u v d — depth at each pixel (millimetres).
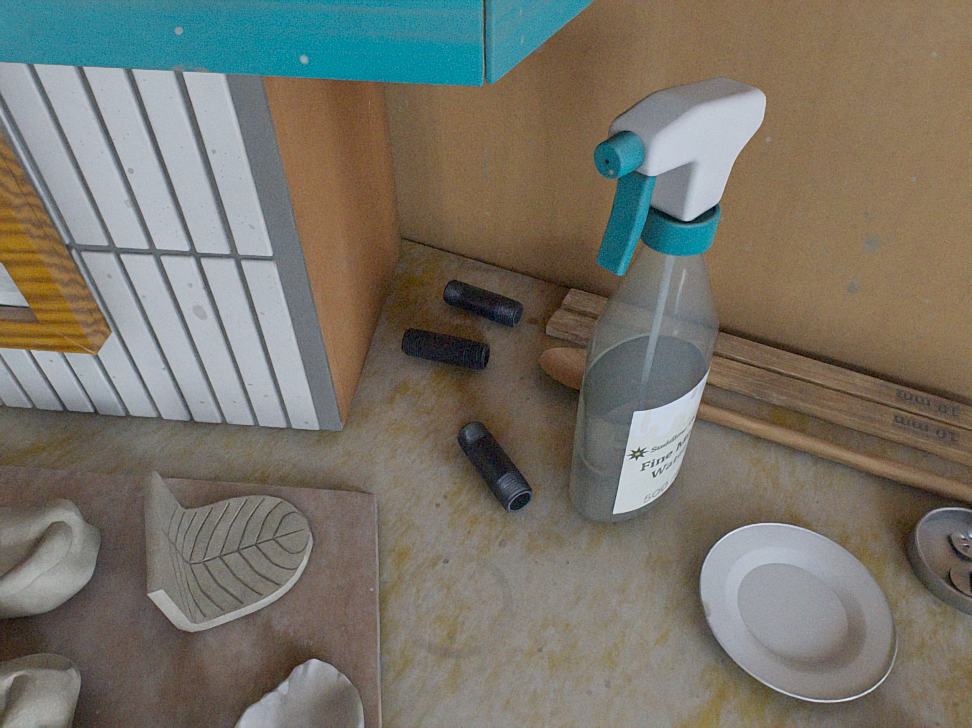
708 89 272
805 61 402
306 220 379
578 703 347
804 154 434
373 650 359
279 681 348
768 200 463
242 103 317
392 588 393
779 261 487
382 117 527
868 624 366
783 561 397
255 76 308
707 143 268
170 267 386
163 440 472
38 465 458
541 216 558
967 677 354
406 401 495
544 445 465
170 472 453
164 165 345
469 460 457
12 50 199
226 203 352
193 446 468
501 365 521
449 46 181
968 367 472
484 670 360
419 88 535
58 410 488
